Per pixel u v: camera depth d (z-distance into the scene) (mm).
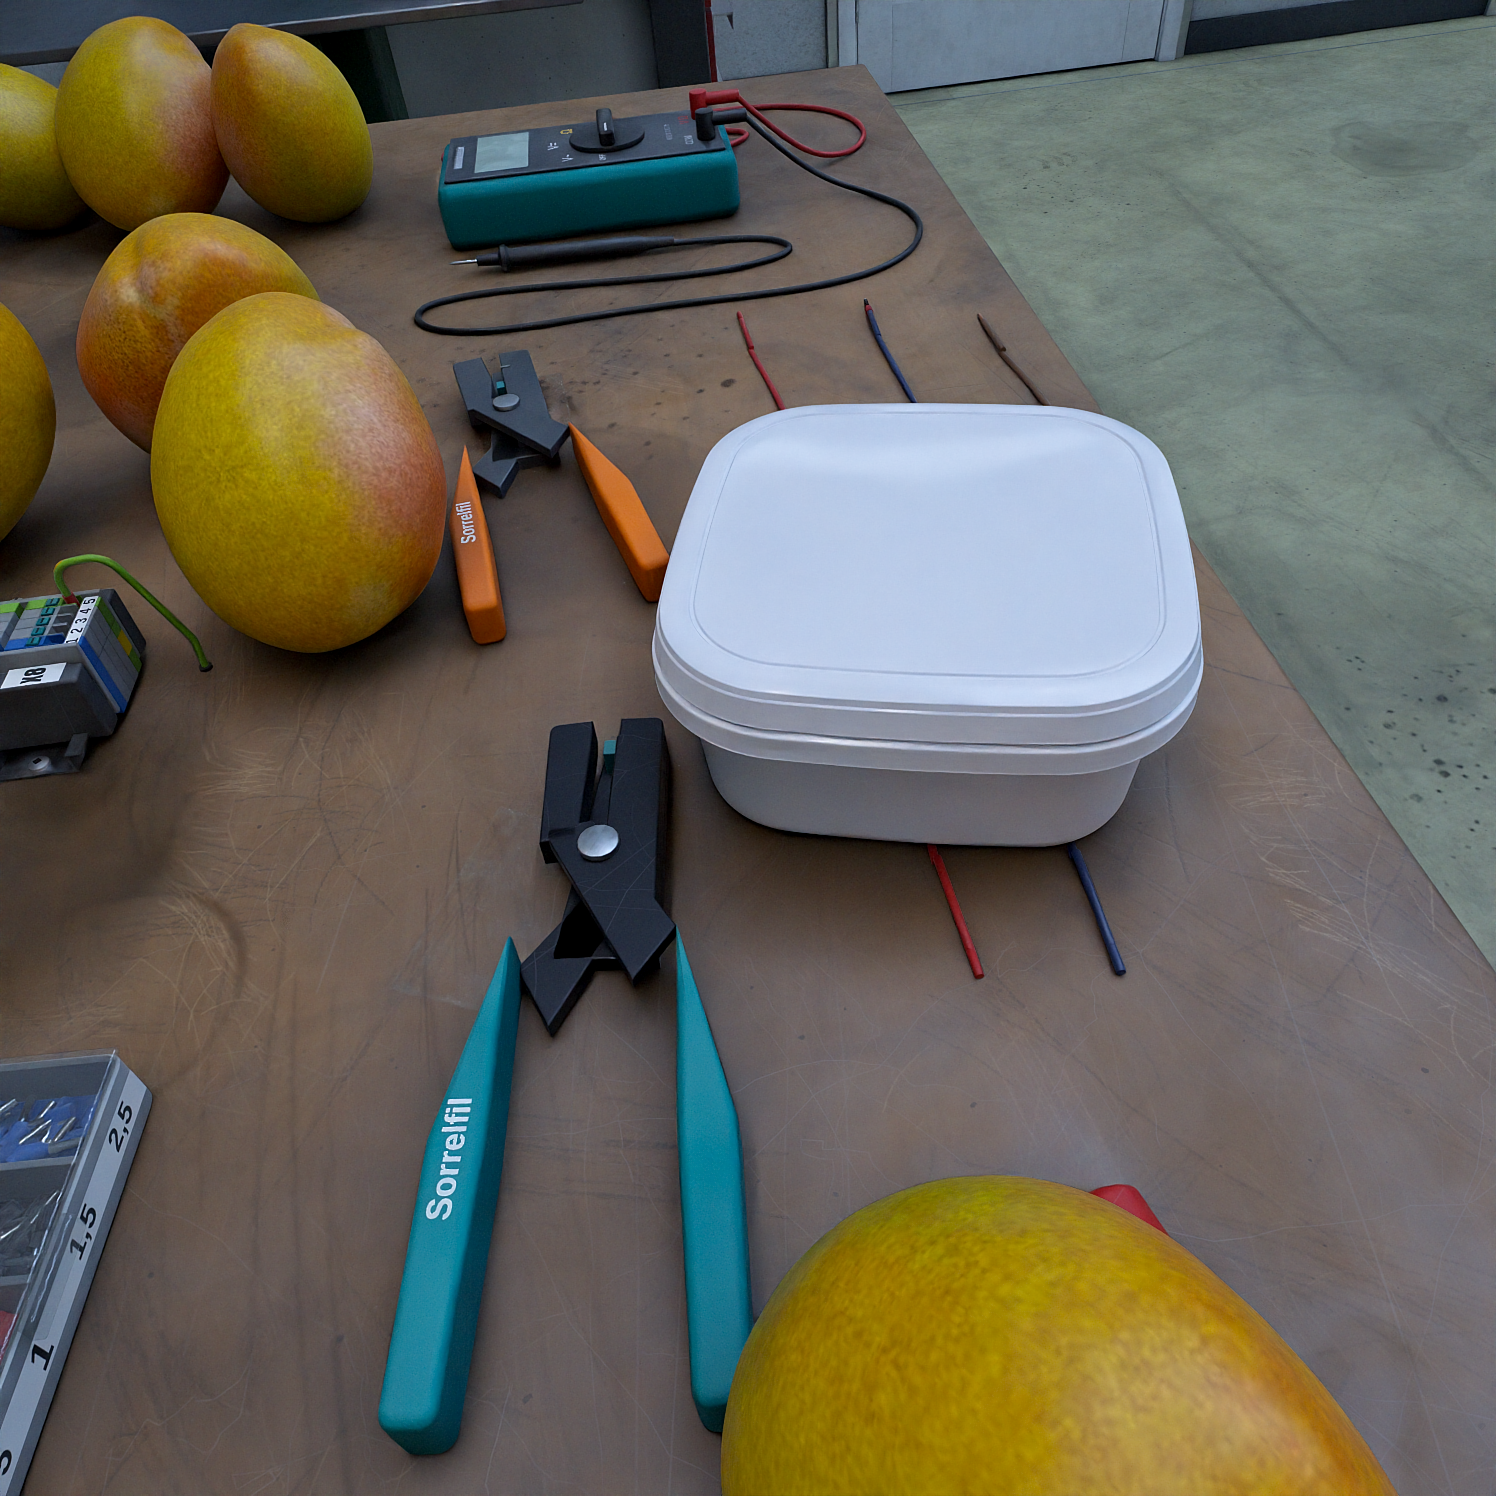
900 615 296
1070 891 318
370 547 367
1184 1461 127
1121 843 328
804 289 593
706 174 647
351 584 369
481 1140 258
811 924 316
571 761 342
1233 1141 265
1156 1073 278
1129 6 3475
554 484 483
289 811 361
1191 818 333
